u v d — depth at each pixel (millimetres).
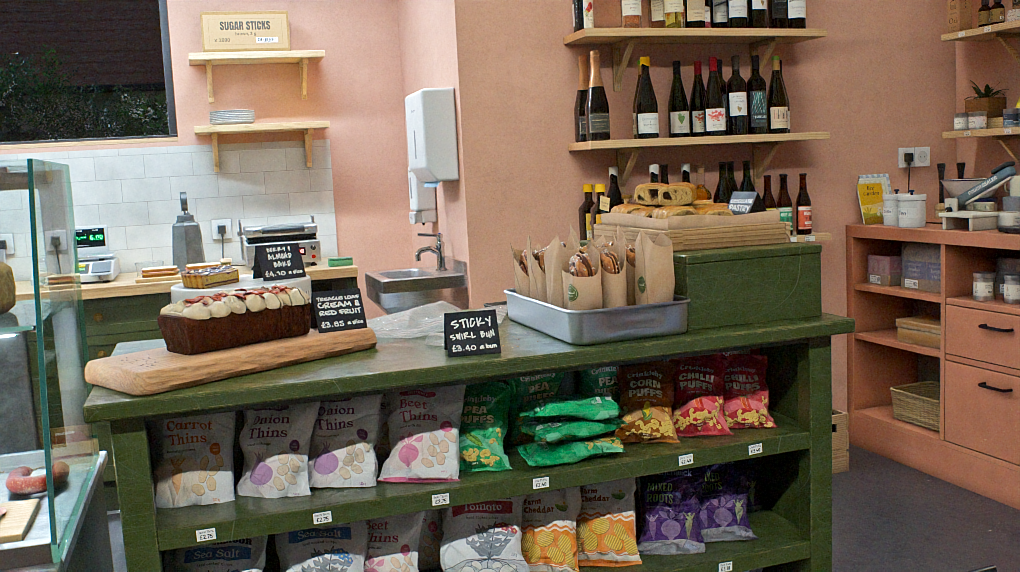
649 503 2028
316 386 1619
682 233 1986
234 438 1863
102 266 3722
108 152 4025
